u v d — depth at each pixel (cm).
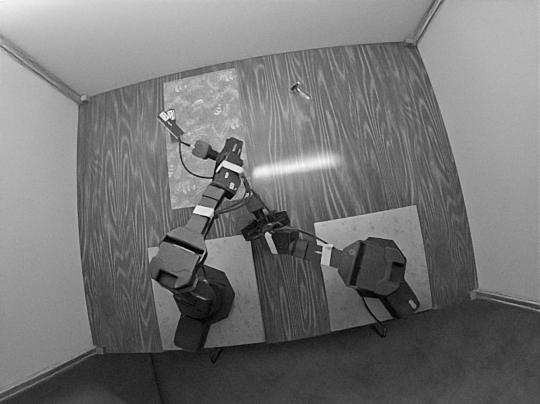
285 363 177.9
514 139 68.7
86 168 109.9
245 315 96.3
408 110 106.8
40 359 69.6
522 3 51.6
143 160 108.9
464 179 98.1
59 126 100.8
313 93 109.7
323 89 109.8
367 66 110.7
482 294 88.0
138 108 112.7
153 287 99.2
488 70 73.1
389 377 172.0
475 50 76.4
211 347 96.4
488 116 78.3
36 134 87.1
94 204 107.2
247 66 113.1
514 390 161.1
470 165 93.0
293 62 112.4
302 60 112.3
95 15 73.7
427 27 98.4
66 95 105.0
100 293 101.3
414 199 101.2
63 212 98.2
